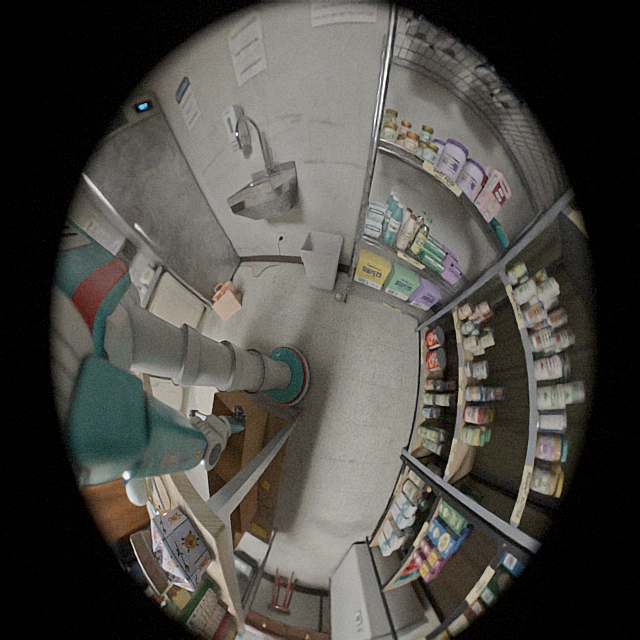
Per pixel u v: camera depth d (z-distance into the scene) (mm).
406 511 274
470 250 304
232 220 714
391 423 753
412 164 200
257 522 305
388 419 765
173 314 524
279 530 385
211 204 483
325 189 509
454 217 258
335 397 839
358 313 1025
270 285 1140
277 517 457
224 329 1016
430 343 746
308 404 827
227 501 64
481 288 350
